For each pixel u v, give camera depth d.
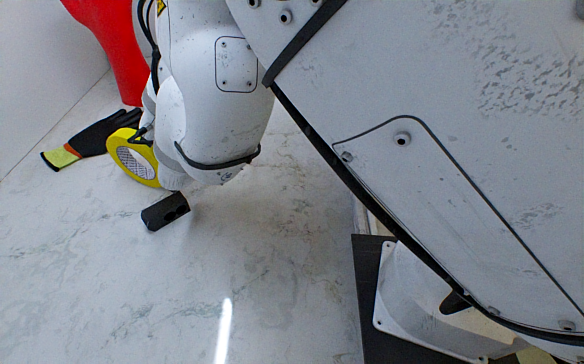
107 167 0.595
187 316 0.400
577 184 0.074
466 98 0.069
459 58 0.065
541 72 0.063
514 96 0.066
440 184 0.087
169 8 0.197
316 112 0.095
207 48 0.195
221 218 0.509
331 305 0.409
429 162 0.083
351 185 0.137
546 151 0.071
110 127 0.655
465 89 0.068
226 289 0.425
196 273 0.442
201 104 0.212
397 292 0.328
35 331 0.388
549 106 0.066
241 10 0.085
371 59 0.071
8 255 0.463
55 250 0.469
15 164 0.598
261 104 0.225
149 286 0.428
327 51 0.075
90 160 0.609
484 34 0.062
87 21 0.621
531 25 0.060
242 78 0.200
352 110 0.084
